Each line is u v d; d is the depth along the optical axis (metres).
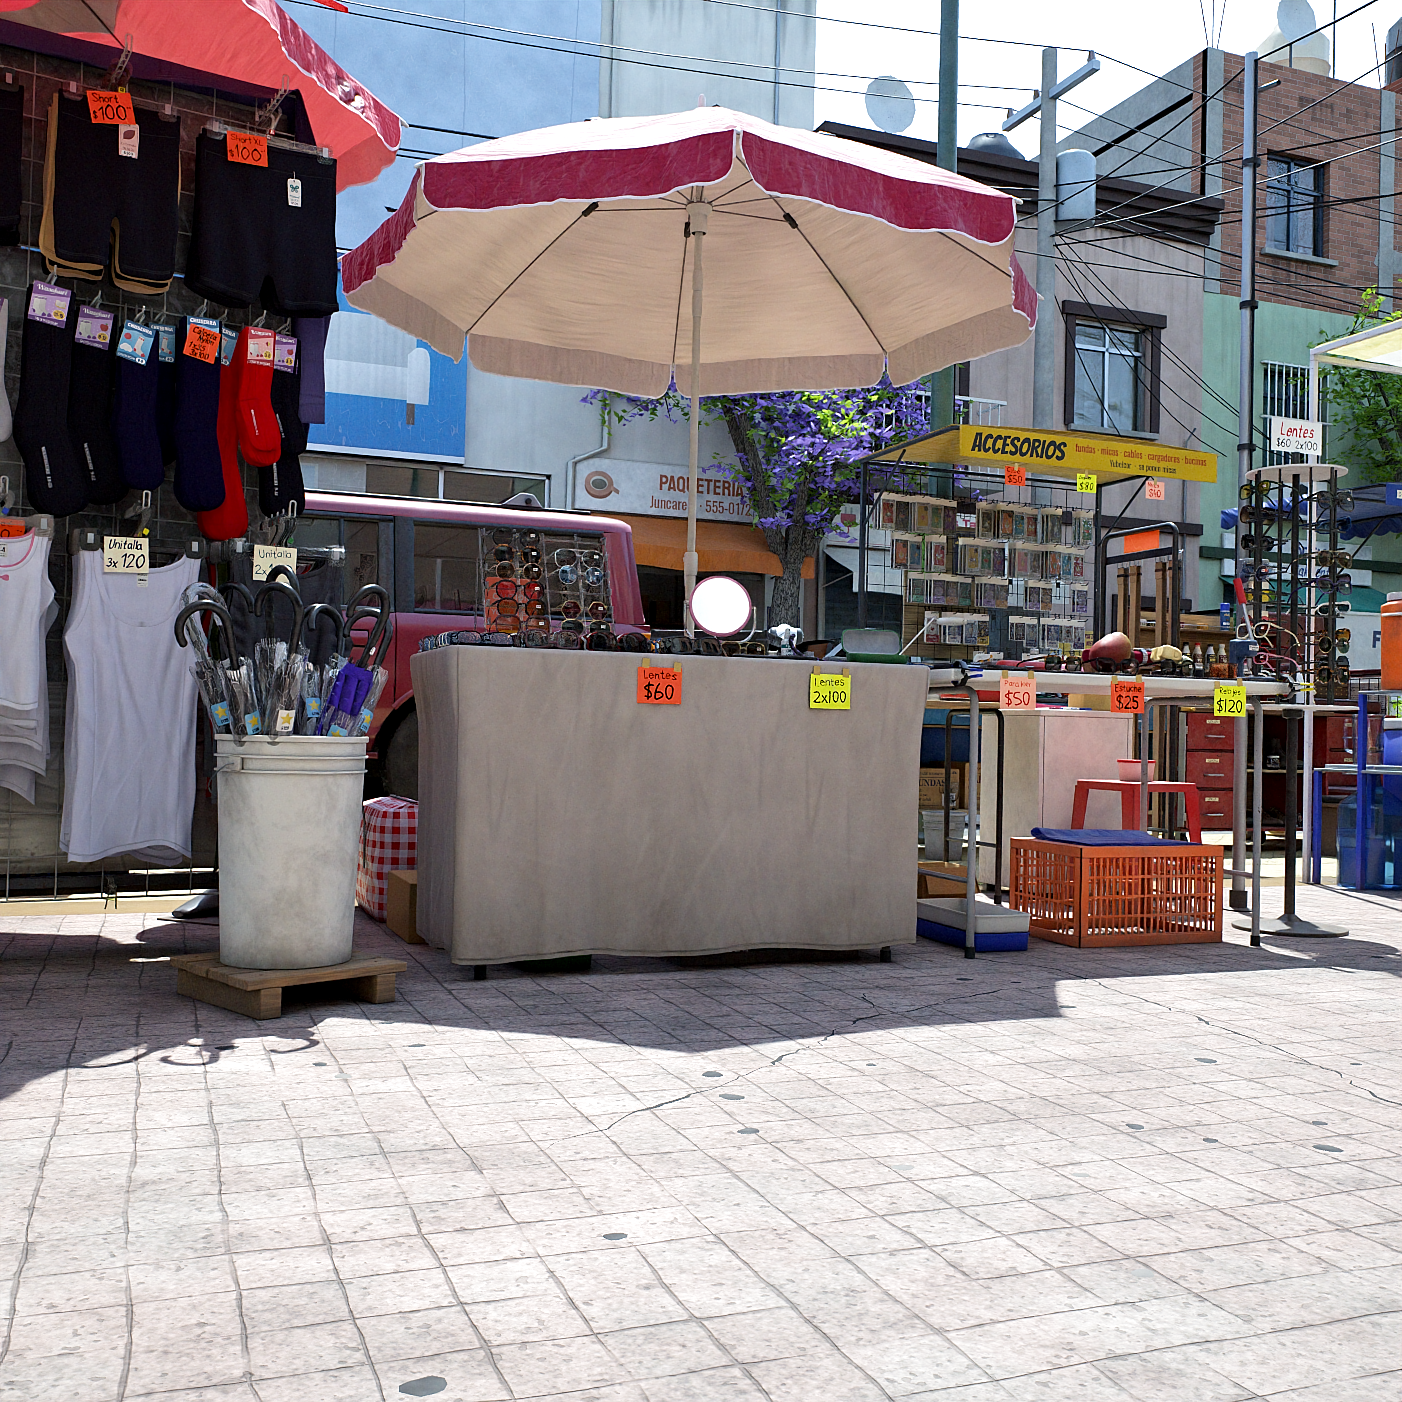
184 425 3.283
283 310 3.457
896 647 3.738
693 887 3.388
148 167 3.220
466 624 7.113
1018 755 5.146
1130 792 4.683
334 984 3.034
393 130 3.740
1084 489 6.737
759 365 5.648
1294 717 4.410
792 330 5.500
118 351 3.209
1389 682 5.596
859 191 3.693
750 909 3.435
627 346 5.613
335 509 7.017
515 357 5.460
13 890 3.323
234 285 3.348
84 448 3.225
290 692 2.796
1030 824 5.063
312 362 3.557
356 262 4.430
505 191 3.706
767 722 3.455
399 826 4.091
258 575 3.237
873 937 3.550
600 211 4.995
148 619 3.176
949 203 3.820
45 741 3.184
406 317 4.879
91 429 3.232
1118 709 3.831
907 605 7.428
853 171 3.697
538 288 5.265
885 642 3.736
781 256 5.198
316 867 2.863
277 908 2.836
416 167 3.746
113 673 3.131
